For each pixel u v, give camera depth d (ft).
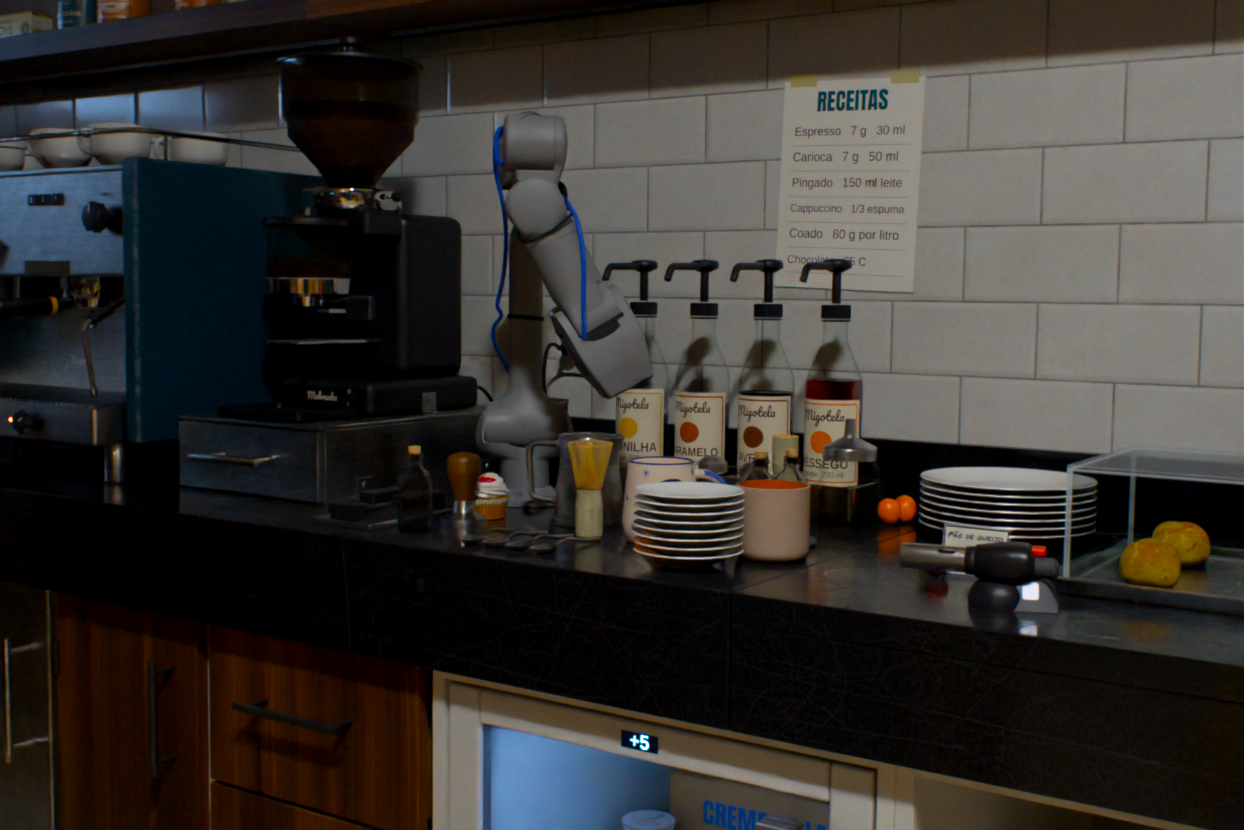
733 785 5.696
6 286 7.676
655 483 4.932
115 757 6.306
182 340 6.721
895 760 4.106
